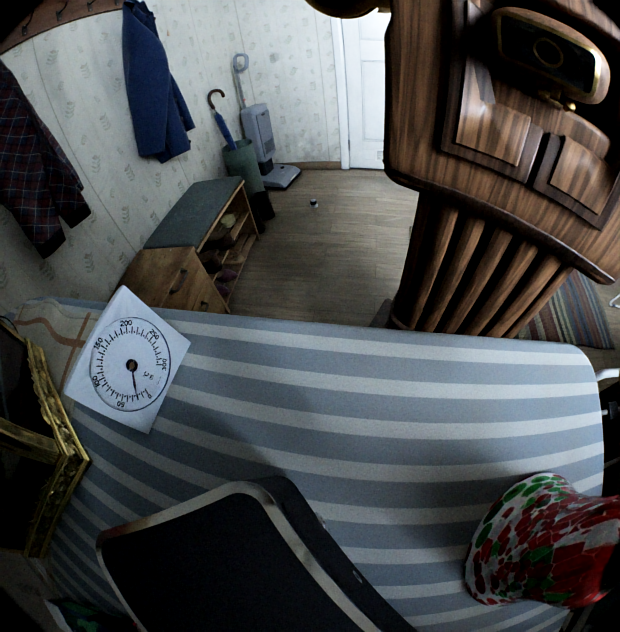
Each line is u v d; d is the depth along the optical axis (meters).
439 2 0.077
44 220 0.416
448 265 0.358
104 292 0.782
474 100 0.141
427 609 0.065
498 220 0.225
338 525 0.103
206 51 0.904
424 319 0.489
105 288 0.785
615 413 0.104
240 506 0.065
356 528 0.101
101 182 0.658
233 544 0.058
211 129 1.254
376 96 1.377
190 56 0.814
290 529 0.061
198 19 0.682
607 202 0.111
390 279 1.268
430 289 0.395
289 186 1.852
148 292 0.781
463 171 0.209
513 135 0.142
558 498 0.065
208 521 0.062
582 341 0.923
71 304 0.212
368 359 0.152
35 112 0.231
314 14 0.864
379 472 0.116
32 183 0.334
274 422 0.137
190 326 0.177
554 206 0.164
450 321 0.414
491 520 0.085
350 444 0.126
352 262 1.352
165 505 0.110
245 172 1.460
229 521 0.062
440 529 0.094
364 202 1.646
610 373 0.115
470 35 0.091
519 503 0.081
